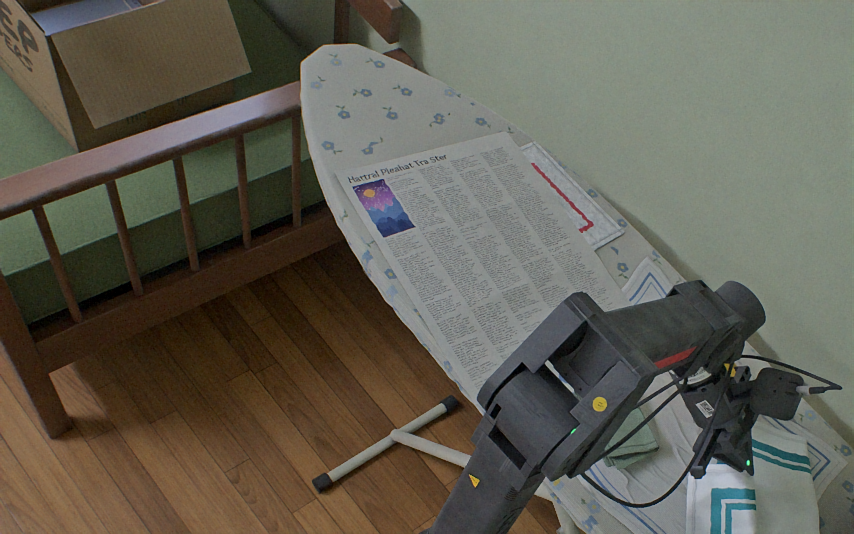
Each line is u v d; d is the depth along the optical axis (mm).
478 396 665
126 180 1521
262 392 1883
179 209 1544
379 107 1234
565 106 1420
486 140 1256
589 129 1405
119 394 1795
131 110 1436
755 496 1012
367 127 1208
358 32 1763
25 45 1402
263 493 1769
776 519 1028
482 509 725
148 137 1361
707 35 1151
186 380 1850
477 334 1076
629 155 1367
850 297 1188
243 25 1798
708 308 813
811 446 1126
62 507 1651
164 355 1866
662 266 1222
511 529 1874
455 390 2015
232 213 1652
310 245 1836
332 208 1140
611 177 1422
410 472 1879
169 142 1367
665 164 1320
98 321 1561
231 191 1606
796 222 1193
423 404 1974
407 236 1123
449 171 1203
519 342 1086
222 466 1775
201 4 1461
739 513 1007
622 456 1023
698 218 1324
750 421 971
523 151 1263
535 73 1434
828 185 1127
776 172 1177
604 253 1205
